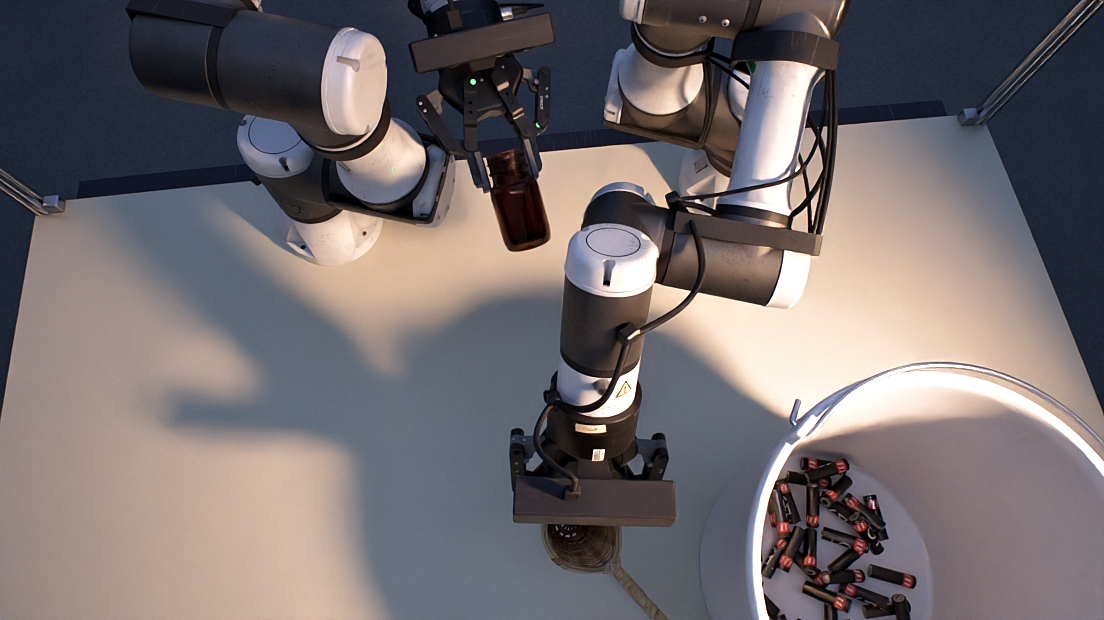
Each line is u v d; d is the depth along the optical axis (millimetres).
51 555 732
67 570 727
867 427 662
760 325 842
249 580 727
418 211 702
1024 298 860
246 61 460
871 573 723
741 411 802
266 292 849
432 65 567
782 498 735
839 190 914
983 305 856
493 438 787
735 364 823
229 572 730
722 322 843
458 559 739
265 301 844
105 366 811
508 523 753
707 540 705
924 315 850
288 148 685
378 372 813
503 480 770
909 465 699
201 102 493
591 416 516
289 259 865
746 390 812
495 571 735
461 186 907
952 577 697
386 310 842
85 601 716
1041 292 863
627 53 714
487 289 854
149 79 480
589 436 521
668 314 477
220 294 847
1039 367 827
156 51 466
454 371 815
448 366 817
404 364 817
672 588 731
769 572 720
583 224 542
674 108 709
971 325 846
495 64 645
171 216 886
